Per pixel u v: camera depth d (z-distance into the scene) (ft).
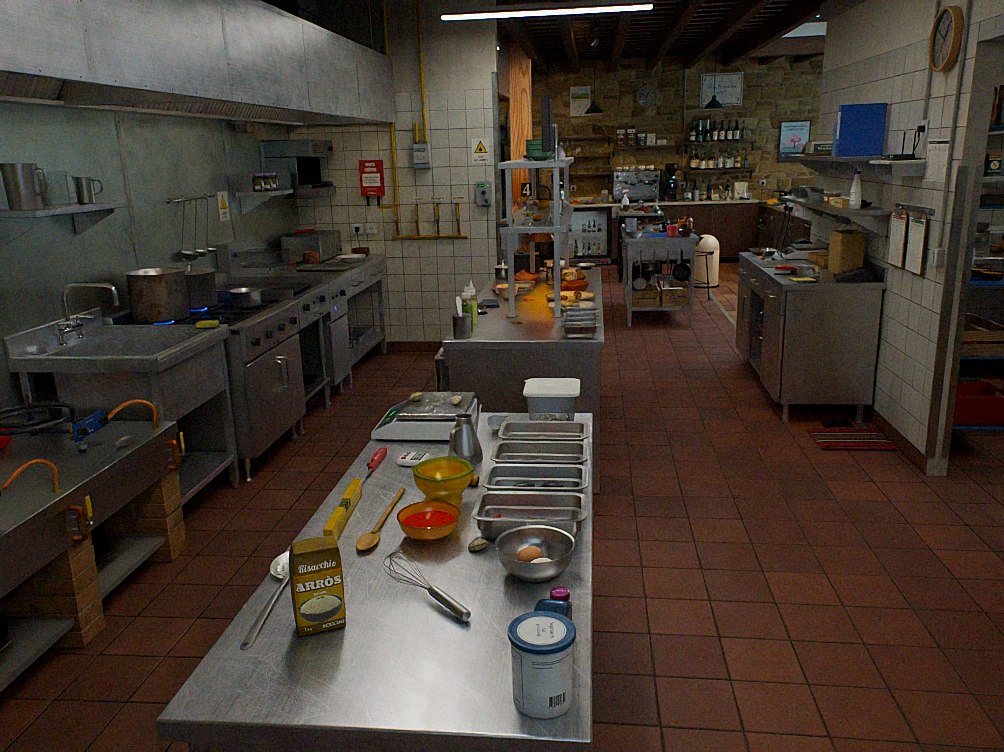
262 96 13.665
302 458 16.182
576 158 41.781
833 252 17.661
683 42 34.455
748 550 12.016
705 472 14.887
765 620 10.260
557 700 4.272
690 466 15.183
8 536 8.699
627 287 28.296
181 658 9.865
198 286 15.836
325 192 22.376
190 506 14.125
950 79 13.597
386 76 21.771
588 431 8.571
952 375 13.997
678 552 12.008
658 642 9.862
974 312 21.686
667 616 10.396
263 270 20.842
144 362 11.990
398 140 23.002
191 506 14.123
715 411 18.253
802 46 34.539
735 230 40.040
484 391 12.766
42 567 9.908
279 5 19.357
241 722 4.348
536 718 4.295
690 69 40.128
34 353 12.460
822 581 11.131
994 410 15.051
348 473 7.642
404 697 4.491
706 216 40.022
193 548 12.607
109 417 11.374
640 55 38.608
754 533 12.526
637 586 11.114
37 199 11.909
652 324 27.309
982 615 10.285
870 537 12.317
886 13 16.585
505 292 15.654
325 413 18.945
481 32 22.037
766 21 29.393
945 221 13.722
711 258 33.491
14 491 9.726
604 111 41.046
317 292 17.862
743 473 14.796
